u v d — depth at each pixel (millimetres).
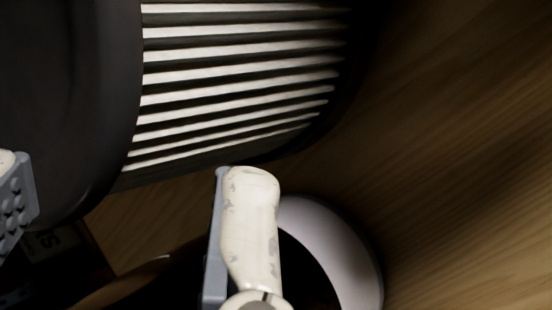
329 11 188
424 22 232
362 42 201
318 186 284
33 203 109
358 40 200
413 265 262
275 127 203
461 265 247
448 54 229
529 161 220
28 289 1347
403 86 244
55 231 1540
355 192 272
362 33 199
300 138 225
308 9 177
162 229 370
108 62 117
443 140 239
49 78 138
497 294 240
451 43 228
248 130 183
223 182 101
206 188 335
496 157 227
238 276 80
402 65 242
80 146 130
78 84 126
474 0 219
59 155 138
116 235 404
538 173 219
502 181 228
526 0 208
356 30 199
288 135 217
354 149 266
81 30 121
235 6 153
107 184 137
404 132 249
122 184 160
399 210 259
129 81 121
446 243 249
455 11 224
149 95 138
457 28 225
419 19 233
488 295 243
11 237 101
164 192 360
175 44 141
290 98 189
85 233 1560
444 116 236
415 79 240
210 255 84
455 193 241
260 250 86
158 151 158
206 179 334
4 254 98
